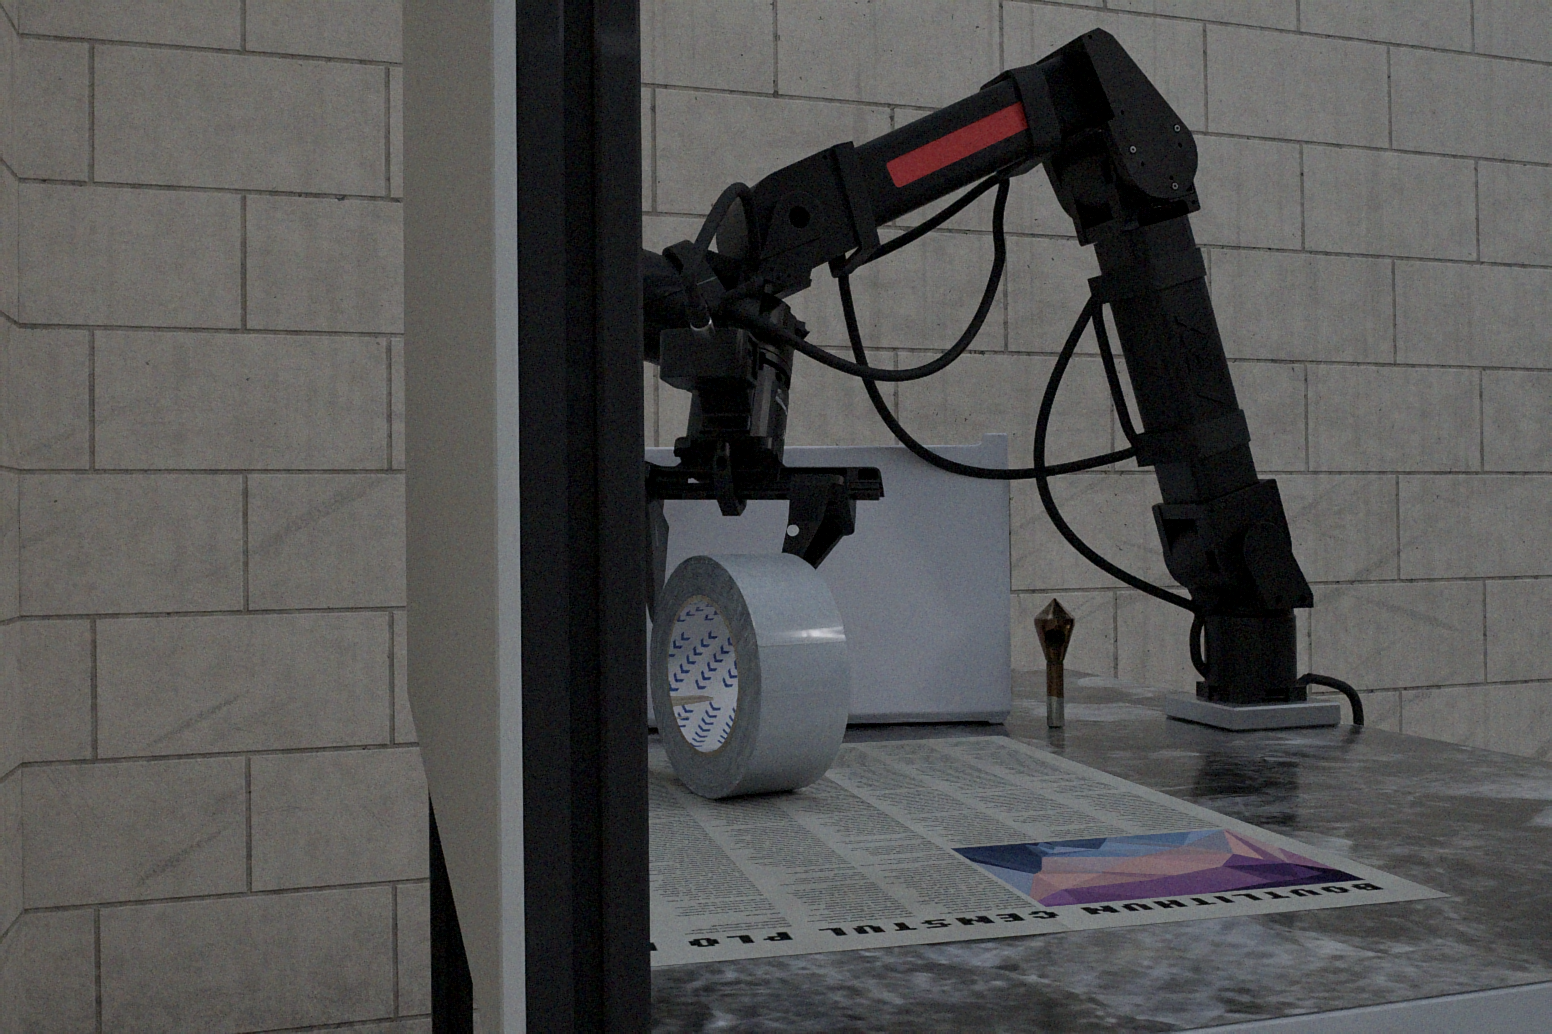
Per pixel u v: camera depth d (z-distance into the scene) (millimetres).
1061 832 621
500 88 330
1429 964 427
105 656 1971
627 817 336
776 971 431
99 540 1970
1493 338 2713
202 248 2016
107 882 1967
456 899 499
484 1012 375
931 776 766
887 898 514
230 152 2029
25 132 1948
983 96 873
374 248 2088
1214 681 956
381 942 2078
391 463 2092
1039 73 883
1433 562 2662
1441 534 2669
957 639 963
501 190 330
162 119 2002
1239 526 927
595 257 337
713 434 785
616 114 337
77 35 1969
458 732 475
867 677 959
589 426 341
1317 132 2595
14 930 1874
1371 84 2634
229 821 2017
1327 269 2598
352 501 2074
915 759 823
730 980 423
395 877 2085
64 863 1951
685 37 2235
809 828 636
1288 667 942
